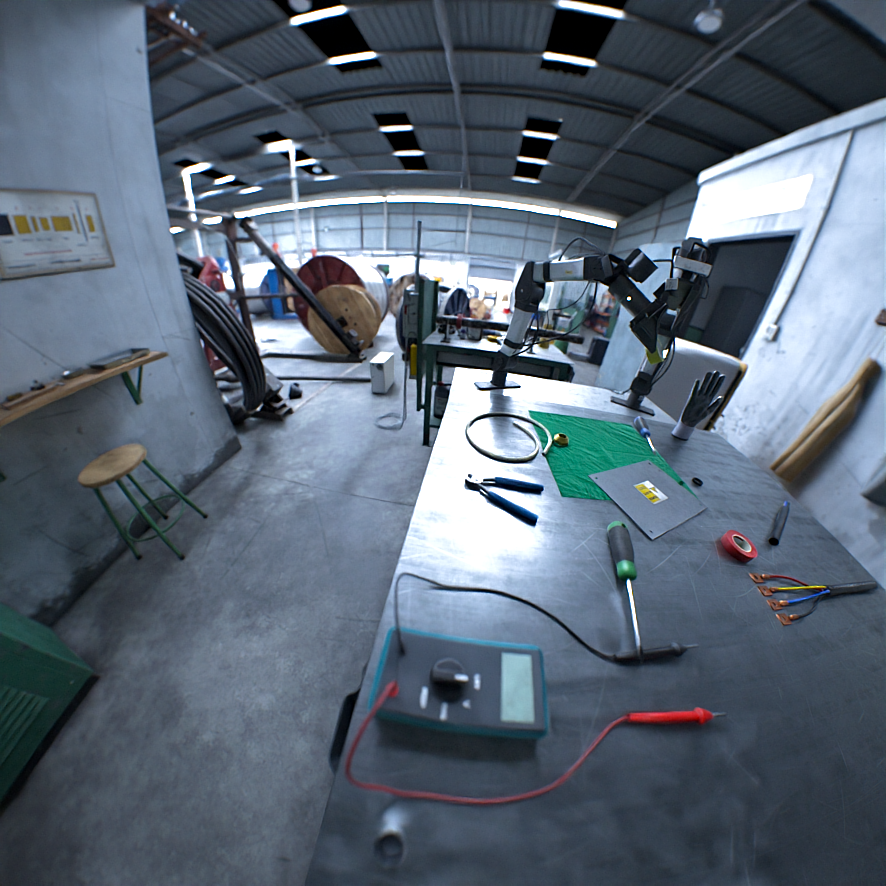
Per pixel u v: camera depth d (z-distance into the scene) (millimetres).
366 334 3732
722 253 1962
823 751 106
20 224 335
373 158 7350
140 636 661
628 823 111
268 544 1145
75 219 495
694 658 223
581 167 6552
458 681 182
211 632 763
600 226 10305
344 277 3875
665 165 5101
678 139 4047
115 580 793
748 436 1466
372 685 191
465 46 2776
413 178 8950
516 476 499
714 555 350
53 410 593
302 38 2336
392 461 1805
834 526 824
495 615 278
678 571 327
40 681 309
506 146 6233
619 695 201
